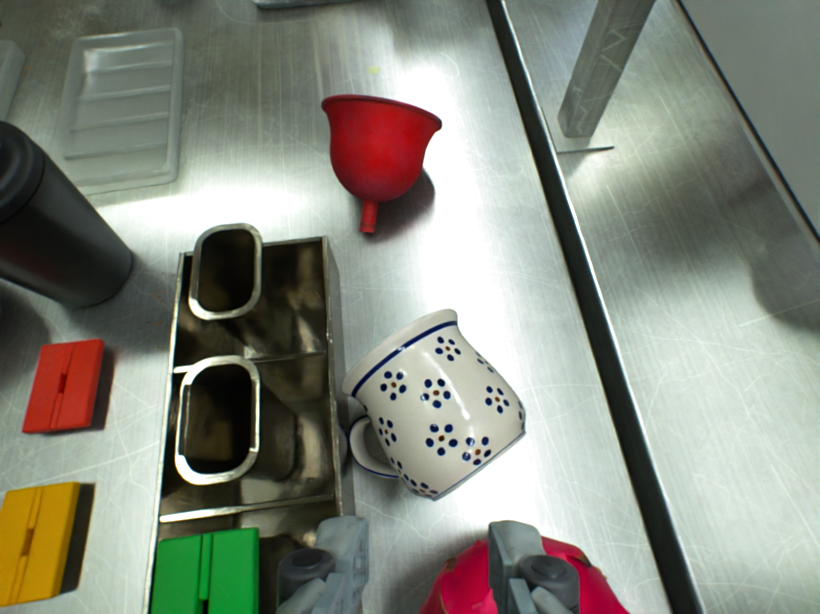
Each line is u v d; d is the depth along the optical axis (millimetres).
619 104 456
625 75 473
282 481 306
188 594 188
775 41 202
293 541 291
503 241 389
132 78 476
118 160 430
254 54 490
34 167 272
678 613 303
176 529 263
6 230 267
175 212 404
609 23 330
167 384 278
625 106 455
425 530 297
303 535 292
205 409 247
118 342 353
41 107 459
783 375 339
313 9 522
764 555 290
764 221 396
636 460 334
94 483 310
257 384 233
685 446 318
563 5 522
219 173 422
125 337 354
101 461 316
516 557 105
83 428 325
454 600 221
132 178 420
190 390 233
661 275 375
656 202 405
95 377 329
